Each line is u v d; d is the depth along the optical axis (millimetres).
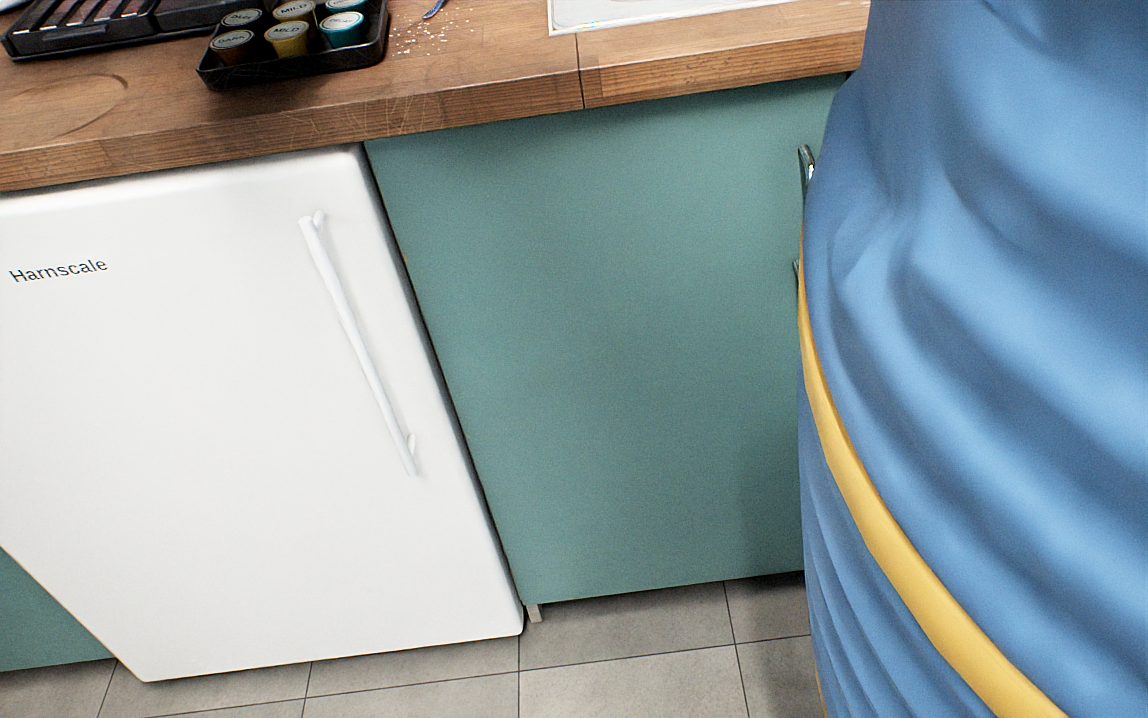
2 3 949
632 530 1187
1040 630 182
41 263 794
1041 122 137
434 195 804
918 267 179
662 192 819
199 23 841
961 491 190
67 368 882
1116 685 170
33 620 1231
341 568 1156
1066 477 160
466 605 1241
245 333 868
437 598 1223
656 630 1339
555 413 1017
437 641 1303
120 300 829
